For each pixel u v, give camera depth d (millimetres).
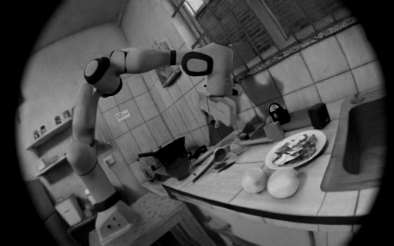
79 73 1479
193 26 1124
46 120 1196
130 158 1645
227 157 719
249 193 381
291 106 766
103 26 1693
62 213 907
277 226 303
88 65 513
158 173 1292
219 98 658
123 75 1769
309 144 381
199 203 538
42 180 1048
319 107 435
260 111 929
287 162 388
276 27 717
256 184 337
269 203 303
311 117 471
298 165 365
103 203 518
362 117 389
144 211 637
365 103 365
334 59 497
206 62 540
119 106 1684
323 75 570
